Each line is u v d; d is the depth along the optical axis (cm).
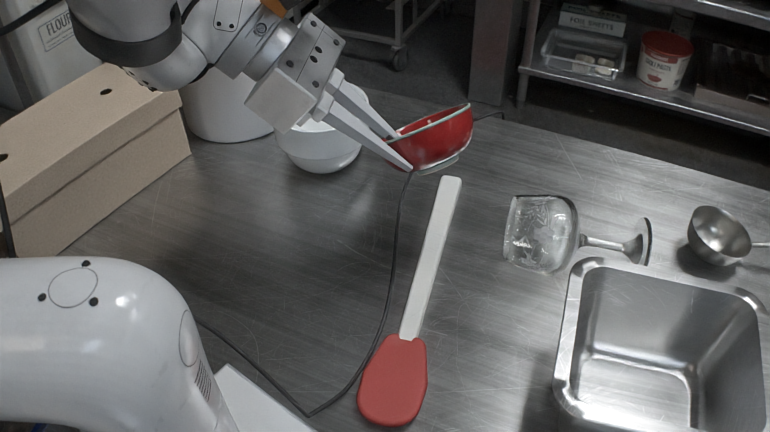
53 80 199.3
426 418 49.9
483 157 76.2
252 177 73.8
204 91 73.4
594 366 53.1
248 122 77.4
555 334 56.0
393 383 51.0
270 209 69.4
